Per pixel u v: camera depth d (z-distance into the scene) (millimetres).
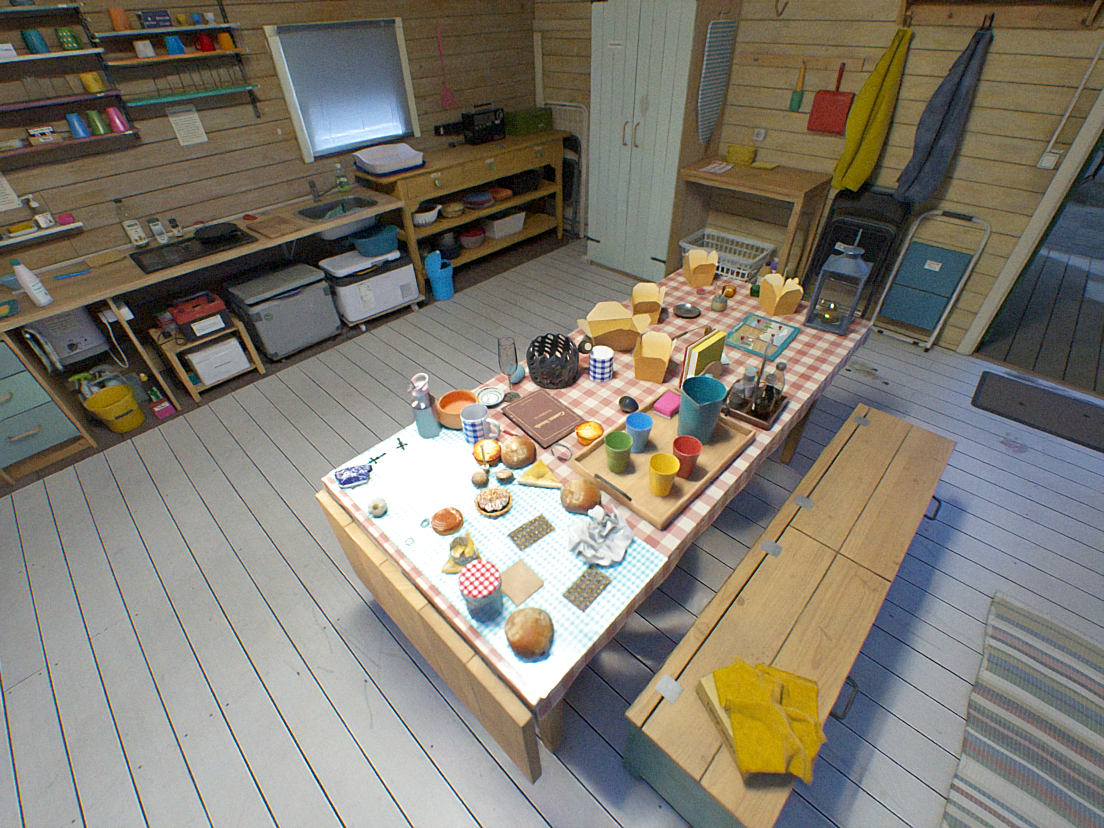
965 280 2822
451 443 1470
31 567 2048
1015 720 1500
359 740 1533
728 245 3736
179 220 2903
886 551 1485
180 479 2426
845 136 2945
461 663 1036
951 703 1555
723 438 1445
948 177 2706
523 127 4063
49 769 1478
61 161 2435
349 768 1475
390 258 3328
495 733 1194
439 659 1236
